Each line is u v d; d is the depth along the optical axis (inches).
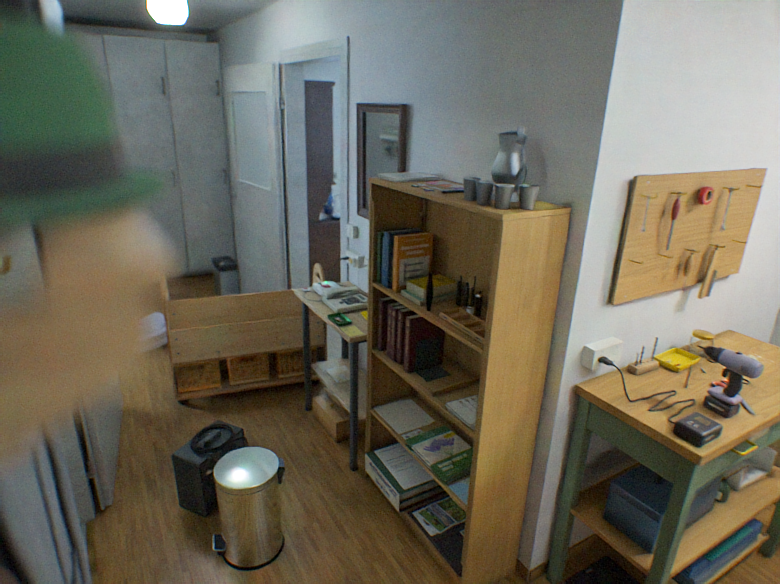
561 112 60.81
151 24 179.41
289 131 141.73
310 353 130.15
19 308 7.38
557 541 76.80
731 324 87.99
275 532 81.30
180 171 195.95
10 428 7.51
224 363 133.69
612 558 84.32
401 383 97.89
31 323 7.22
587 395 66.90
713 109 65.67
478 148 74.56
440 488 93.05
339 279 170.12
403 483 89.44
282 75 137.31
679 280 72.49
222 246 213.27
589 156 58.38
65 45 10.95
